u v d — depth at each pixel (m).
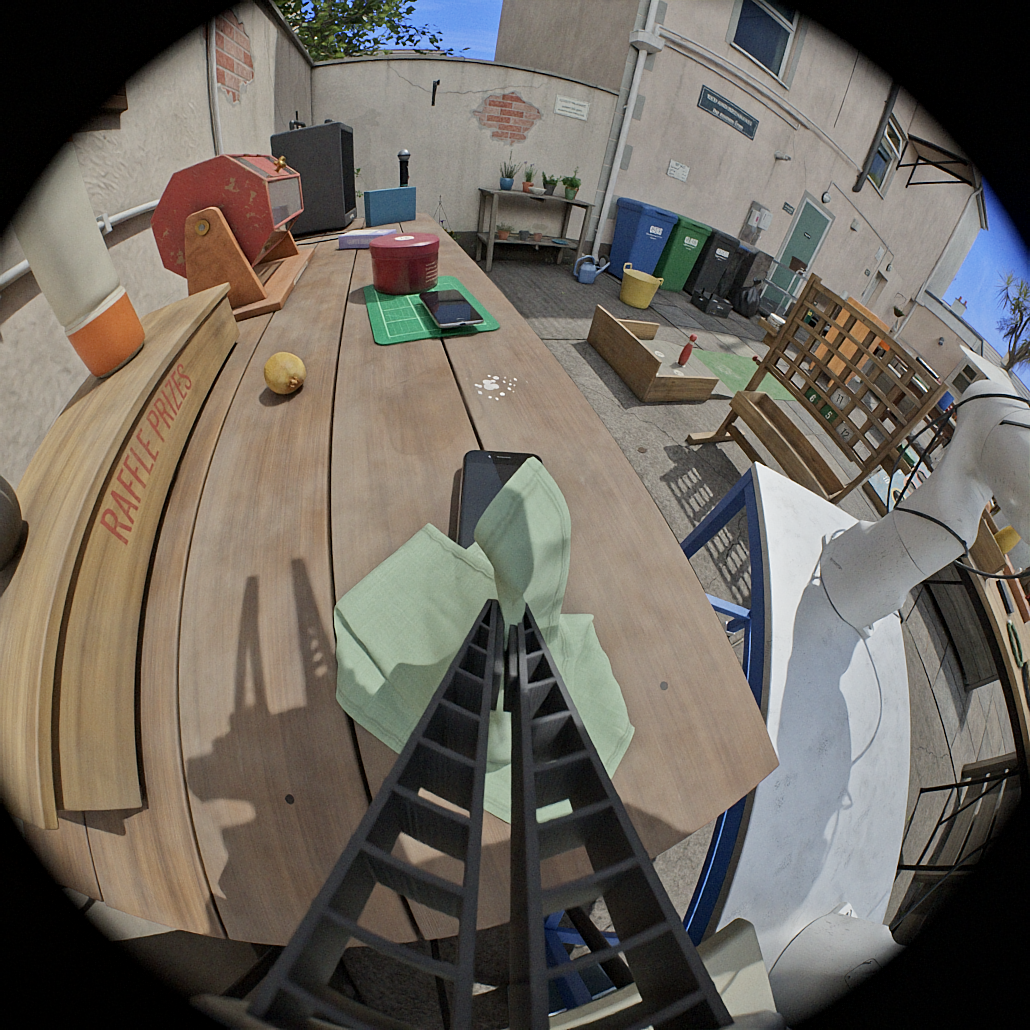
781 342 1.067
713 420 1.705
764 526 0.428
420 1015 0.257
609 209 2.664
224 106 0.345
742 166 2.170
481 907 0.117
